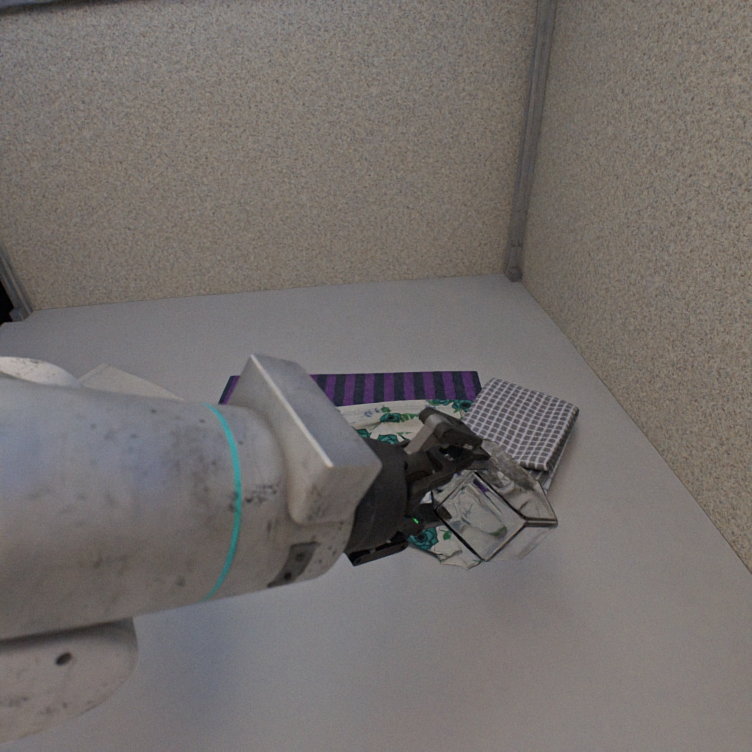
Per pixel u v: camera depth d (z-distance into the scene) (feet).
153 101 3.002
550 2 2.819
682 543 1.873
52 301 3.765
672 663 1.502
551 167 3.158
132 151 3.170
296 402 0.760
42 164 3.143
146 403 0.641
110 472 0.526
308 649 1.598
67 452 0.503
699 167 1.849
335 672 1.535
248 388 0.821
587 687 1.462
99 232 3.477
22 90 2.859
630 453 2.295
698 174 1.859
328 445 0.691
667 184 2.052
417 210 3.644
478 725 1.392
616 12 2.243
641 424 2.421
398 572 1.829
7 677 0.562
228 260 3.728
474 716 1.413
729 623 1.595
